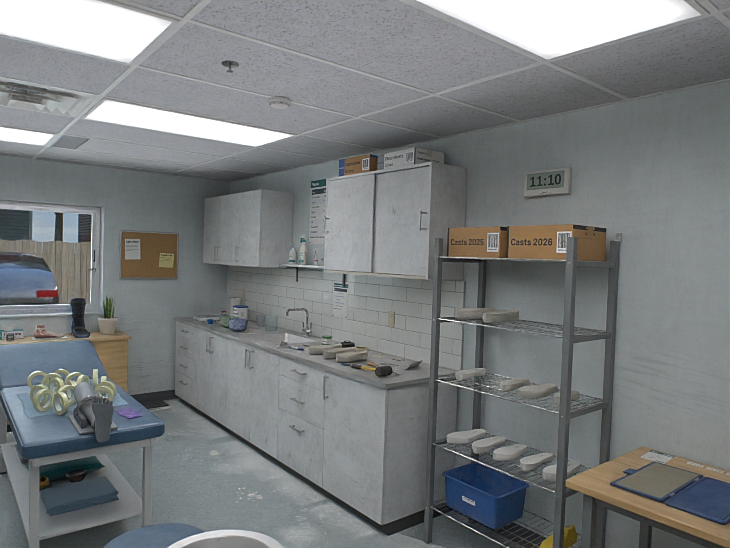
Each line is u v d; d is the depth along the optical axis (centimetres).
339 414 336.4
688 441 236.2
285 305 507.2
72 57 223.5
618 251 258.4
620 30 179.5
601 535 261.3
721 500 190.8
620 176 261.1
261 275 545.0
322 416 351.1
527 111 284.2
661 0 157.8
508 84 241.8
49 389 311.6
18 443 247.2
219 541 160.2
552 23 176.3
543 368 293.8
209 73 239.7
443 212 324.9
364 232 366.5
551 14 169.8
